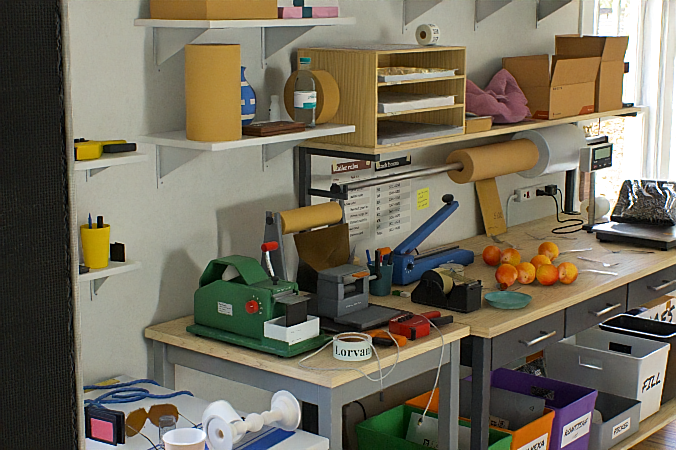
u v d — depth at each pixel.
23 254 0.221
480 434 3.477
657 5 5.787
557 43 4.748
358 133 3.608
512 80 4.412
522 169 4.482
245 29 3.577
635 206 4.636
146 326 3.414
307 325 3.132
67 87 0.223
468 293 3.522
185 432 2.697
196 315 3.323
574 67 4.467
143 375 3.429
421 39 3.915
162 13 3.181
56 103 0.220
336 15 3.516
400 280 3.850
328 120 3.576
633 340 4.781
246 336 3.212
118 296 3.319
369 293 3.773
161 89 3.348
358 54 3.564
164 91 3.358
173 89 3.383
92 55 3.147
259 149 3.689
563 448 4.107
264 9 3.248
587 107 4.620
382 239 4.240
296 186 3.845
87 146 3.015
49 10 0.216
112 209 3.264
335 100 3.531
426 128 3.827
